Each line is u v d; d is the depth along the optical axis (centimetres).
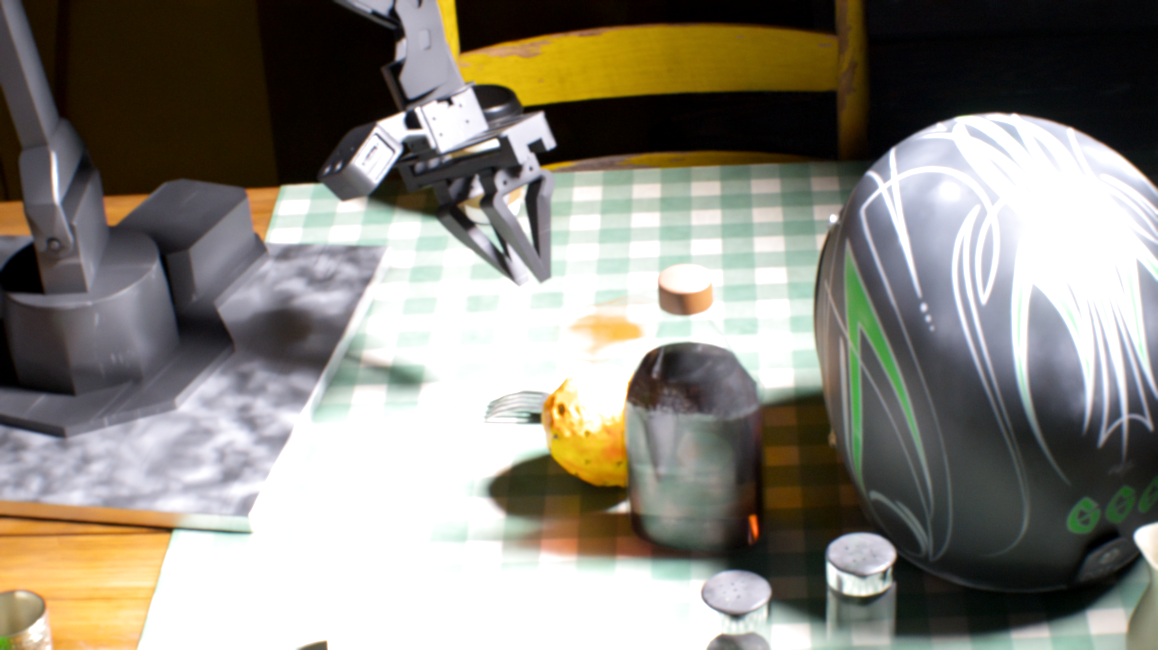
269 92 267.5
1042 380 137.1
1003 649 143.9
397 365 177.4
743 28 202.8
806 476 161.5
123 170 292.6
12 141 300.0
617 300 183.4
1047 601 147.7
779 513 158.0
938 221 141.2
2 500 162.5
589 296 184.3
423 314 183.6
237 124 273.4
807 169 200.3
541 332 180.1
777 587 151.0
